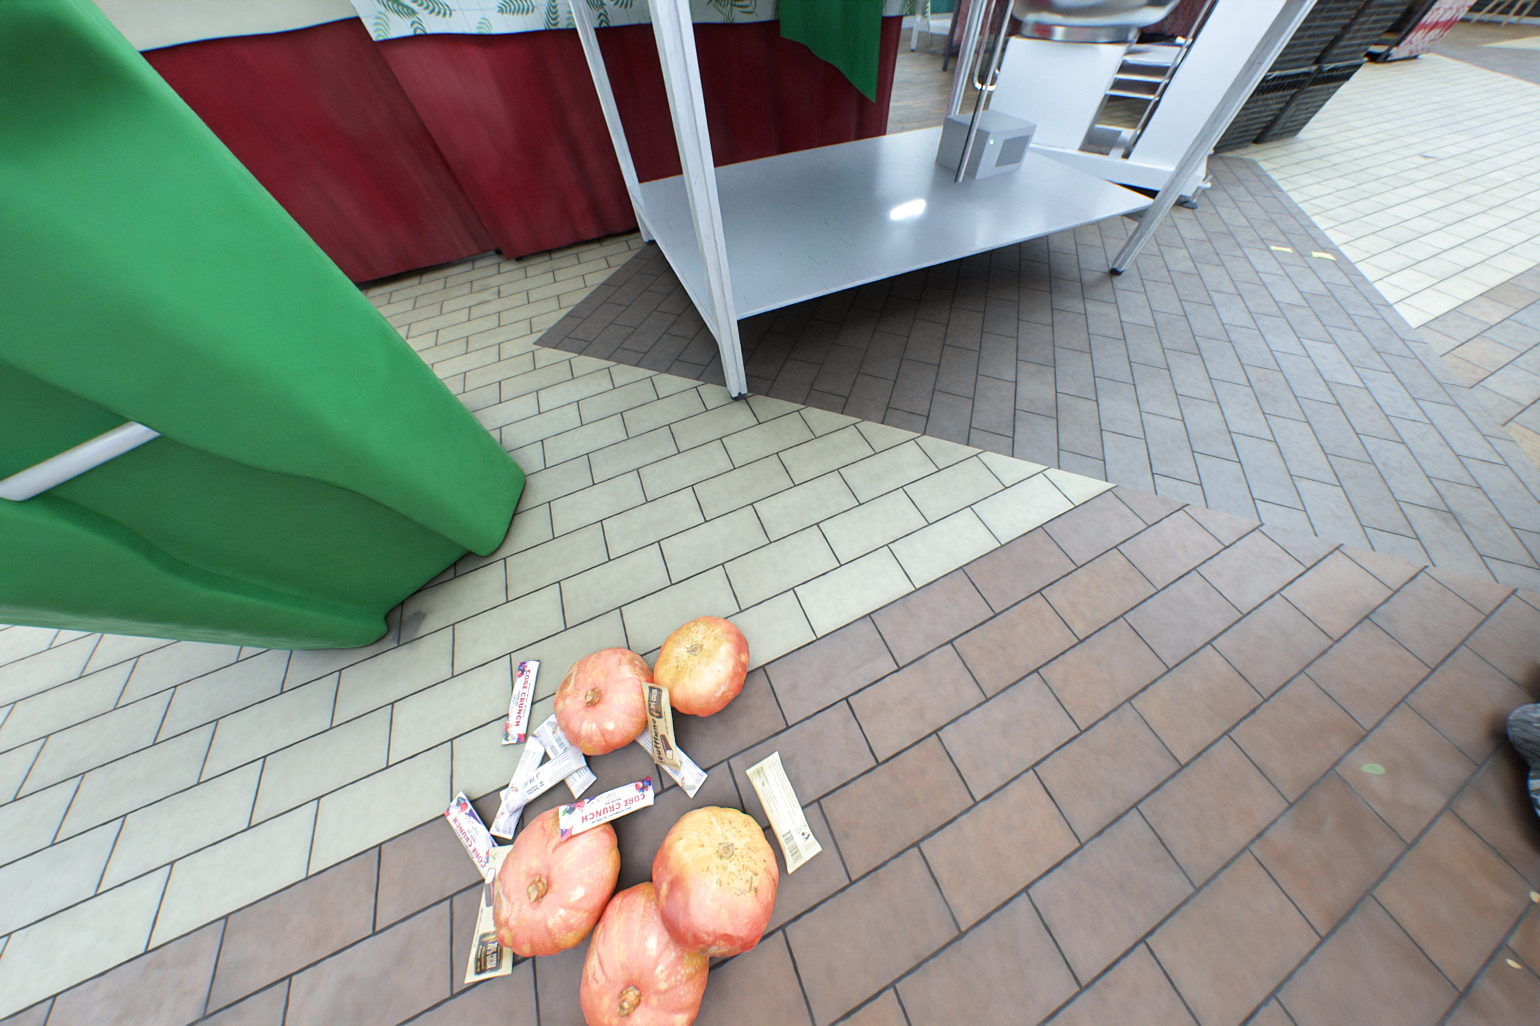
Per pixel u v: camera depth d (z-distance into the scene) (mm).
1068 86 1745
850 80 1598
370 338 572
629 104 1413
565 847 509
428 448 676
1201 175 1673
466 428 769
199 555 514
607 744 593
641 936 450
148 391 380
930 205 1275
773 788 602
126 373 364
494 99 1260
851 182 1412
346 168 1315
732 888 447
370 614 754
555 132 1383
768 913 457
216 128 1134
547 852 504
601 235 1705
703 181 658
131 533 448
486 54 1180
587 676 630
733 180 1469
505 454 899
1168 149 1685
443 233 1566
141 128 344
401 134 1310
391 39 1080
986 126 1315
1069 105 1788
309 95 1165
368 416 568
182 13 967
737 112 1568
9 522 358
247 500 522
